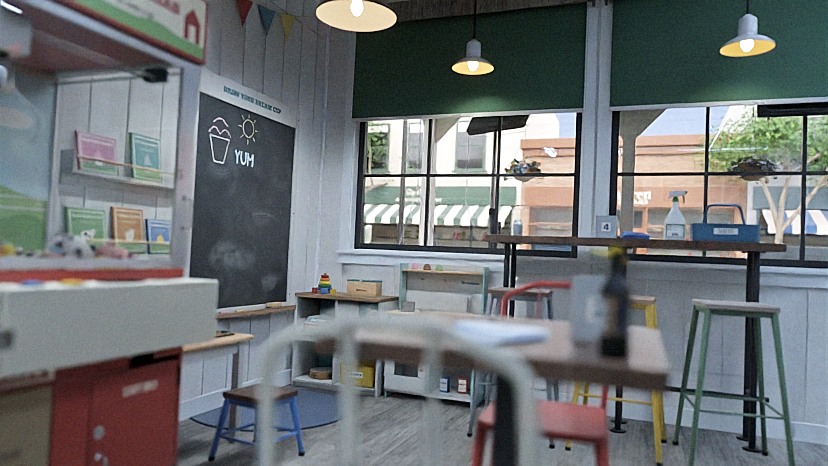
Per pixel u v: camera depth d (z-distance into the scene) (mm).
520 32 3883
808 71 3286
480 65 3796
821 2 3284
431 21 4113
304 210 4209
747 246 3036
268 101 3734
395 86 4180
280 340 777
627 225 5961
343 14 3244
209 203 3271
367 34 4286
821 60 3266
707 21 3485
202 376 3285
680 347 3486
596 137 3714
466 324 1341
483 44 3968
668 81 3541
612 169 3738
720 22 3460
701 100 3472
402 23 4191
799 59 3304
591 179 3697
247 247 3594
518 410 1367
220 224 3360
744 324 3374
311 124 4264
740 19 3183
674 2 3557
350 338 762
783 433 3265
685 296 3490
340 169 4352
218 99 3315
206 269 3263
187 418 3153
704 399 3428
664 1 3577
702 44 3487
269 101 3744
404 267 4042
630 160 5981
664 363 1041
